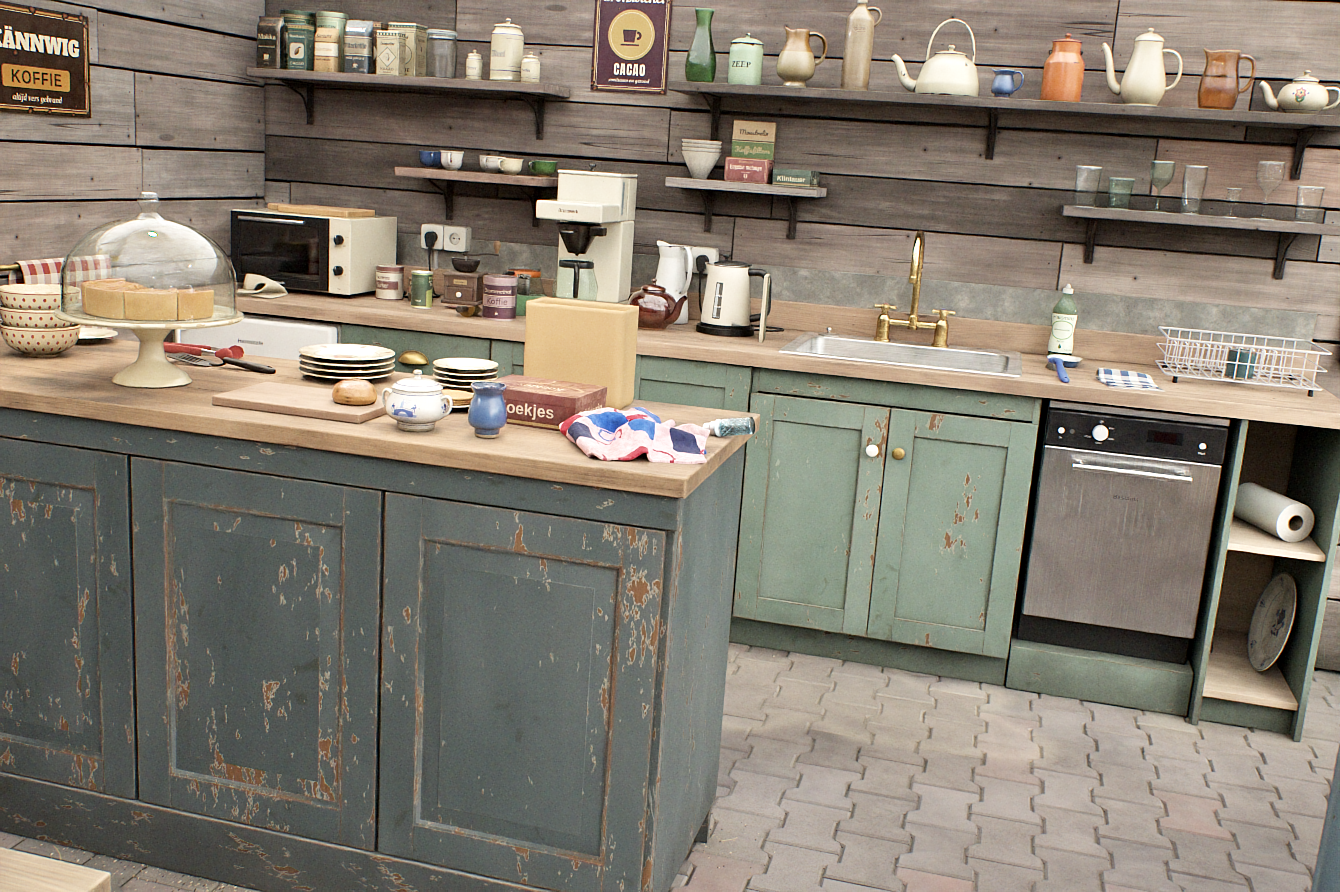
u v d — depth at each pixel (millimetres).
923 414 3551
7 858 1173
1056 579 3568
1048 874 2707
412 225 4497
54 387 2408
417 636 2254
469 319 3906
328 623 2302
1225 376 3793
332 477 2233
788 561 3744
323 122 4511
